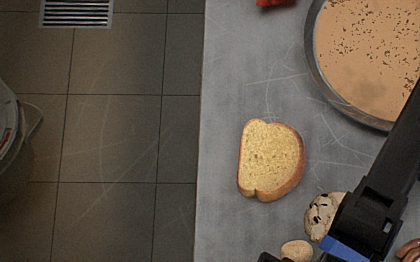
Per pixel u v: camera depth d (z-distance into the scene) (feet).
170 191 8.294
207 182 5.188
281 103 5.365
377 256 3.886
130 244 8.116
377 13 5.566
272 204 5.144
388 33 5.517
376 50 5.476
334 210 5.091
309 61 5.416
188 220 8.199
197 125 8.526
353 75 5.416
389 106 5.347
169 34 8.862
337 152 5.258
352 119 5.332
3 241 8.117
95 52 8.787
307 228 5.067
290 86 5.404
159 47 8.811
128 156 8.412
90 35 8.852
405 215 5.127
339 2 5.591
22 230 8.154
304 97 5.380
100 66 8.735
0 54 8.772
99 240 8.127
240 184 5.105
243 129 5.223
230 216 5.117
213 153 5.250
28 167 8.193
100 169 8.365
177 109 8.582
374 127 5.257
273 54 5.478
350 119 5.332
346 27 5.530
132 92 8.641
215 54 5.475
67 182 8.318
